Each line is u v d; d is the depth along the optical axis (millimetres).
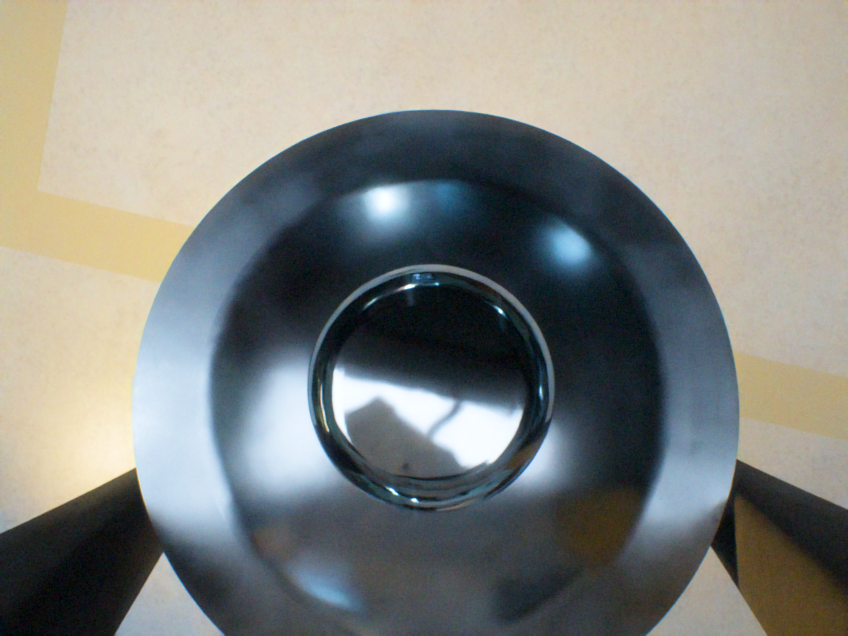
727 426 101
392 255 101
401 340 67
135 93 377
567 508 97
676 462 100
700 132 373
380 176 106
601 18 367
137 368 103
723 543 103
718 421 101
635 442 99
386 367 67
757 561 92
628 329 101
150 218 386
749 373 390
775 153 374
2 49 375
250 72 375
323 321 100
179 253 105
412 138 107
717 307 103
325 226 104
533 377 67
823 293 383
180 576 99
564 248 103
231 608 98
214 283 104
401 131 107
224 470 100
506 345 67
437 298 68
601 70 370
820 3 363
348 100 375
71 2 372
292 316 101
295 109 377
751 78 369
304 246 104
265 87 375
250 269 104
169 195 384
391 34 370
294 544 98
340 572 97
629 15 366
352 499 96
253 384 100
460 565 96
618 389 99
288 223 105
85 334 396
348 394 67
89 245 389
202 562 99
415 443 66
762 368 390
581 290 101
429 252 101
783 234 380
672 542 99
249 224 106
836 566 78
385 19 369
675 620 411
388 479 66
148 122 379
